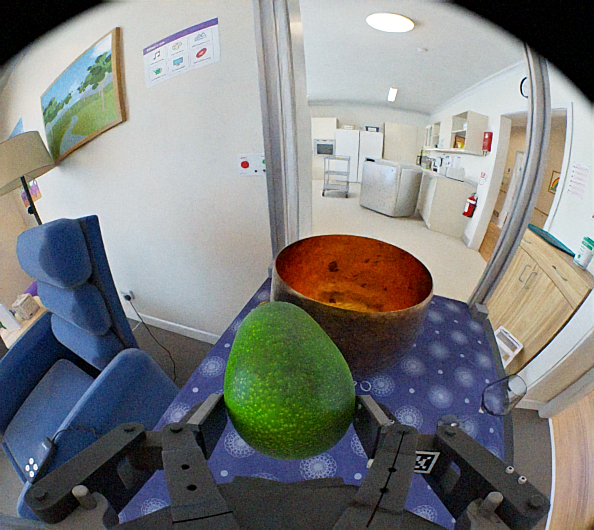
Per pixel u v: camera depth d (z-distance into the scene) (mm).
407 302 393
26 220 1246
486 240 2705
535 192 228
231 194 662
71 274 430
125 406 512
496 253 390
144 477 66
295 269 428
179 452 57
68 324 645
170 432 75
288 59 275
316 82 2517
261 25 149
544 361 671
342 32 721
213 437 97
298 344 105
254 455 302
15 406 546
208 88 385
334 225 2806
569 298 538
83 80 295
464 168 2326
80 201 876
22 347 615
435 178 2290
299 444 90
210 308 1165
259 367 99
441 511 194
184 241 881
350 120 4524
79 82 299
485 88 900
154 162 627
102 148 603
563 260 572
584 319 430
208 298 1109
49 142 562
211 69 329
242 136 500
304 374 96
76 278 447
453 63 725
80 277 459
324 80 2370
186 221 799
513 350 967
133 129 524
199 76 351
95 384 491
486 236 2851
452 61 692
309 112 679
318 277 474
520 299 971
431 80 1421
